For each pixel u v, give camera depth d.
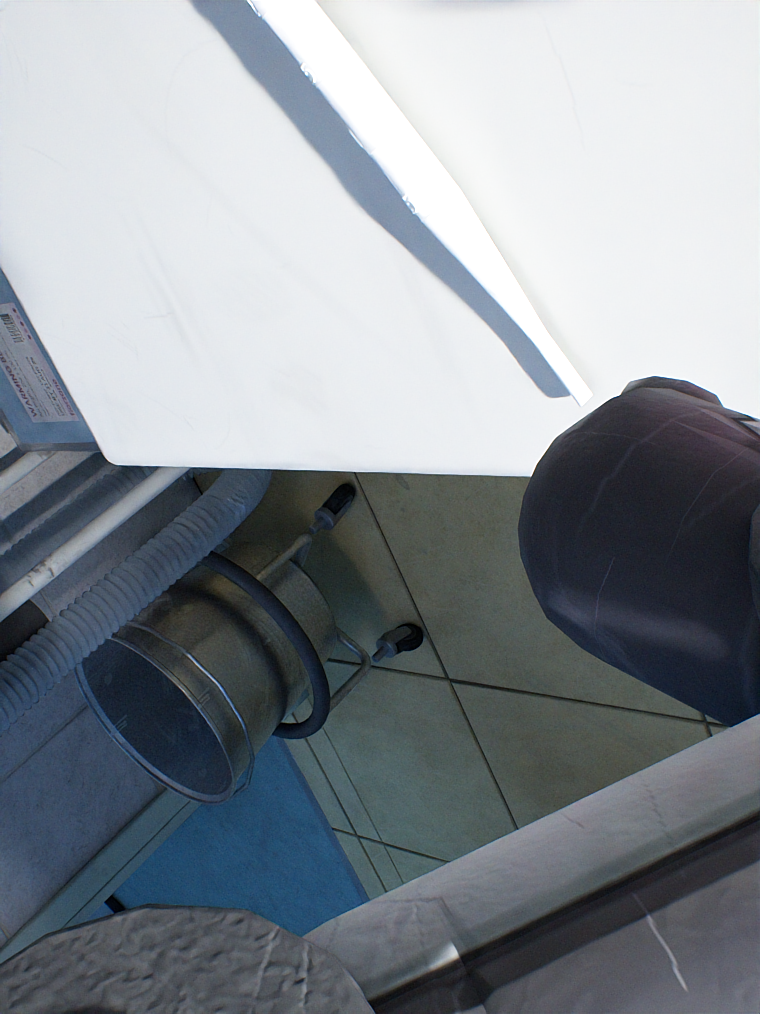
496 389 0.243
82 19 0.254
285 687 1.829
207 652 1.752
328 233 0.247
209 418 0.305
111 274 0.296
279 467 0.300
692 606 0.085
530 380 0.237
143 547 1.562
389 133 0.215
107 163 0.274
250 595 1.783
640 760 1.840
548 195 0.211
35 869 1.969
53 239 0.302
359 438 0.276
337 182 0.238
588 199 0.207
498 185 0.216
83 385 0.330
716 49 0.181
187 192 0.264
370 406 0.268
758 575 0.079
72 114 0.272
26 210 0.302
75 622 1.993
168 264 0.281
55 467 1.957
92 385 0.327
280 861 2.772
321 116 0.231
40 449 1.774
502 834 2.174
